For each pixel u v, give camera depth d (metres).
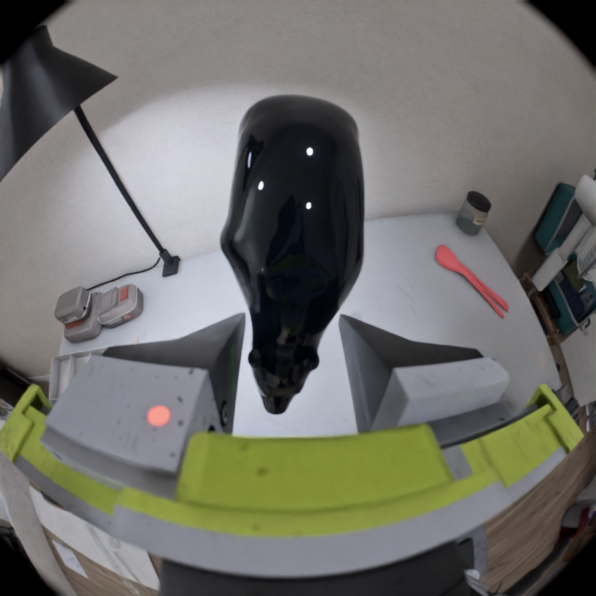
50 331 0.673
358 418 0.081
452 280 0.449
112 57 0.141
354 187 0.083
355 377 0.088
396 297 0.442
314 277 0.088
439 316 0.413
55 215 0.333
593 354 0.605
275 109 0.075
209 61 0.220
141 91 0.224
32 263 0.394
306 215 0.079
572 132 0.240
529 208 0.590
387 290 0.451
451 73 0.246
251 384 0.386
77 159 0.267
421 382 0.052
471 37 0.150
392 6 0.139
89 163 0.288
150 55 0.173
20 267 0.378
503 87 0.234
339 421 0.344
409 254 0.490
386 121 0.359
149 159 0.338
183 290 0.496
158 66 0.197
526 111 0.266
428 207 0.568
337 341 0.411
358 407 0.082
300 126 0.072
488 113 0.310
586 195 0.224
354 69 0.266
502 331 0.378
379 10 0.153
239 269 0.092
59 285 0.503
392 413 0.055
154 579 0.470
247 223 0.083
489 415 0.050
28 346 0.718
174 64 0.205
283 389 0.101
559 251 0.409
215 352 0.066
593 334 0.617
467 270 0.447
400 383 0.053
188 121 0.303
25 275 0.409
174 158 0.354
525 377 0.321
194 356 0.062
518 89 0.219
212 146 0.357
